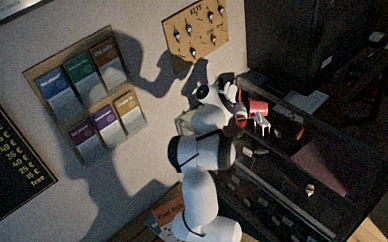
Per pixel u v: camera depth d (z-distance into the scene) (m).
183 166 1.040
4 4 1.027
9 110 1.215
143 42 1.466
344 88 2.094
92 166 1.619
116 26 1.341
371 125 2.777
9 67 1.142
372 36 2.374
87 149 1.501
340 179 1.417
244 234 1.515
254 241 1.485
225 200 1.953
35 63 1.196
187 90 1.807
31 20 1.116
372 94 2.942
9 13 1.048
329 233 1.282
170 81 1.690
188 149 1.026
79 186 1.625
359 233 1.252
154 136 1.811
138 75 1.536
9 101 1.199
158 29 1.485
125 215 1.979
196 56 1.703
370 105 2.932
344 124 2.832
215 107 1.151
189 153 1.024
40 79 1.214
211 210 1.062
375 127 2.756
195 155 1.015
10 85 1.174
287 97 2.115
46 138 1.375
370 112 2.767
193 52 1.647
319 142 1.571
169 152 1.048
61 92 1.286
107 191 1.775
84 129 1.450
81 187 1.637
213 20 1.659
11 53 1.125
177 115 1.852
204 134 1.042
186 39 1.602
